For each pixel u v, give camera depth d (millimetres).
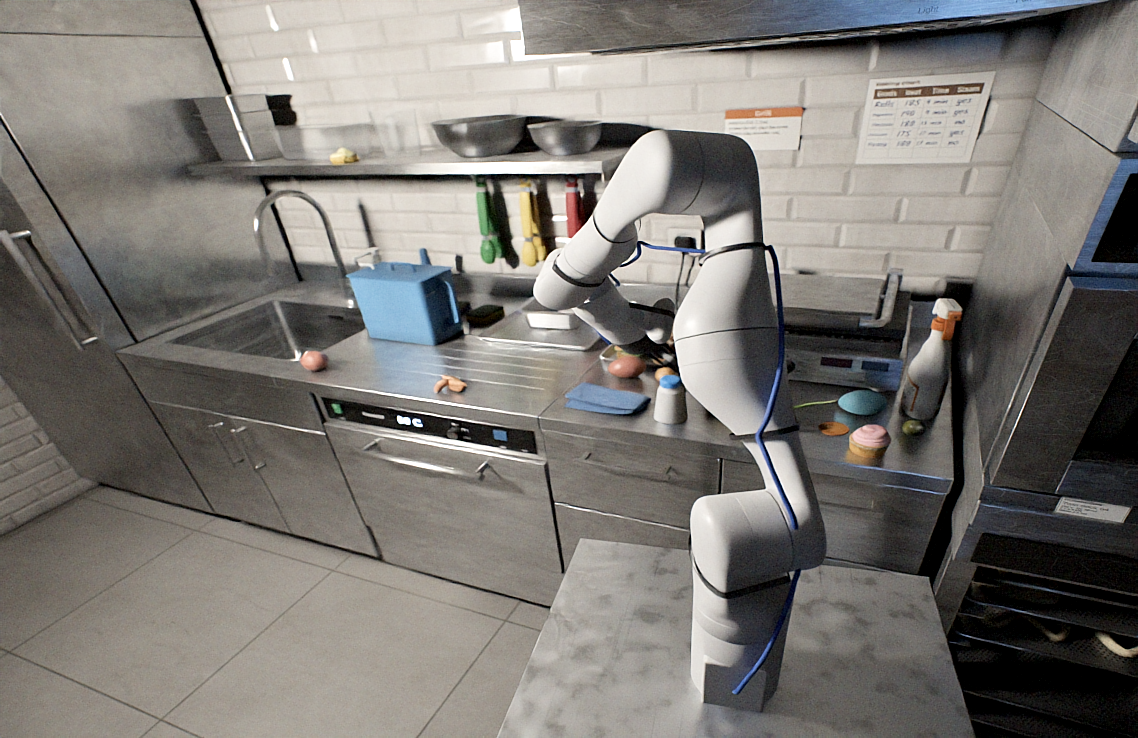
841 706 700
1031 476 849
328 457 1716
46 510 2469
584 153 1530
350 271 2226
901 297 1385
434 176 1890
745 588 575
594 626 822
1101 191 667
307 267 2295
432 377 1517
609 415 1299
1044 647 1140
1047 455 824
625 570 911
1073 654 1124
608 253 746
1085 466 814
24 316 1891
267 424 1735
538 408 1345
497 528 1612
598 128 1488
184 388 1790
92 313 1753
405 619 1869
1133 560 880
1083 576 924
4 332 2000
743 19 859
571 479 1394
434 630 1824
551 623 831
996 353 1021
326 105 1891
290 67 1862
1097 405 764
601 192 1725
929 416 1192
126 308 1827
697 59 1448
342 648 1786
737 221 604
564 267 824
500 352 1626
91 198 1697
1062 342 737
